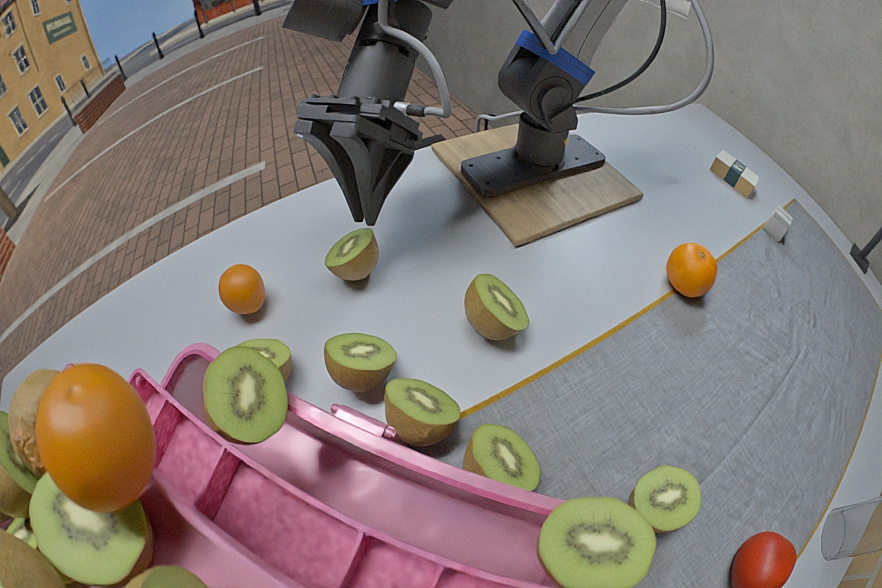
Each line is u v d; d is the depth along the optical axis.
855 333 0.292
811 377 0.266
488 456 0.216
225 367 0.168
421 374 0.293
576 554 0.124
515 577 0.198
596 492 0.234
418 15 0.221
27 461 0.053
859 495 0.169
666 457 0.243
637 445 0.252
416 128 0.280
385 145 0.274
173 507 0.093
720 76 0.611
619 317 0.320
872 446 0.197
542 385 0.285
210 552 0.086
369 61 0.224
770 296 0.331
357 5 0.193
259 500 0.144
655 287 0.340
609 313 0.323
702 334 0.306
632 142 0.502
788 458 0.222
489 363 0.298
